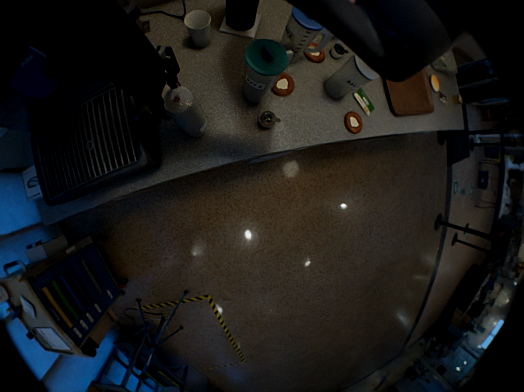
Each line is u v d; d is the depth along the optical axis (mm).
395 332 2710
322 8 62
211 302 1605
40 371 402
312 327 1977
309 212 1558
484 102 1611
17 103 135
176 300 1537
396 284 2163
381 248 1870
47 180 297
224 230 1458
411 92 517
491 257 3795
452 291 3234
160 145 429
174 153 441
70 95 229
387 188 1680
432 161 1765
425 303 2745
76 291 782
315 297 1834
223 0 342
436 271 2481
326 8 62
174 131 427
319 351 2196
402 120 541
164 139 427
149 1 277
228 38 384
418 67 80
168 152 437
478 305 2467
